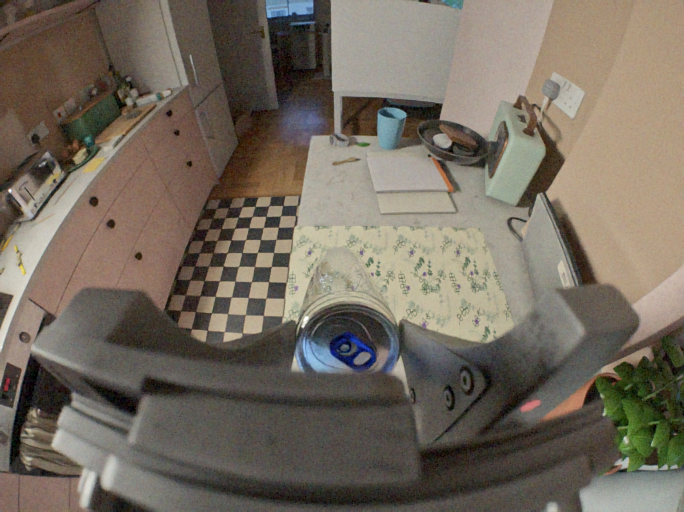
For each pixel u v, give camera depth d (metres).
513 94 0.711
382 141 0.754
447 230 0.582
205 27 1.384
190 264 1.600
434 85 1.483
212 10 1.869
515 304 0.470
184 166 1.522
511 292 0.487
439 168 0.698
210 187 1.929
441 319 0.456
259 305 1.443
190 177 1.614
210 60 1.590
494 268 0.521
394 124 0.689
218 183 2.077
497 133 0.614
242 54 2.353
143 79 1.273
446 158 0.687
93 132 0.995
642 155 0.224
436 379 0.083
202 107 1.628
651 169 0.212
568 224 0.420
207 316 1.391
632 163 0.247
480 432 0.053
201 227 1.793
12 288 0.449
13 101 0.502
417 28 1.181
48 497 0.296
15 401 0.338
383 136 0.735
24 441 0.298
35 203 0.627
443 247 0.553
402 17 1.133
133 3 0.824
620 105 0.241
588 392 0.249
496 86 0.802
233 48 2.270
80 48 0.810
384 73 1.444
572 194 0.401
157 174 1.244
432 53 1.303
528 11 0.494
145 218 1.172
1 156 0.525
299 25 3.335
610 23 0.247
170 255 1.423
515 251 0.550
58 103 0.808
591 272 0.359
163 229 1.344
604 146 0.300
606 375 0.241
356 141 0.804
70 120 0.848
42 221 0.631
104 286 0.875
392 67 1.406
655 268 0.219
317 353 0.131
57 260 0.619
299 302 0.476
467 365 0.062
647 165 0.218
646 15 0.116
